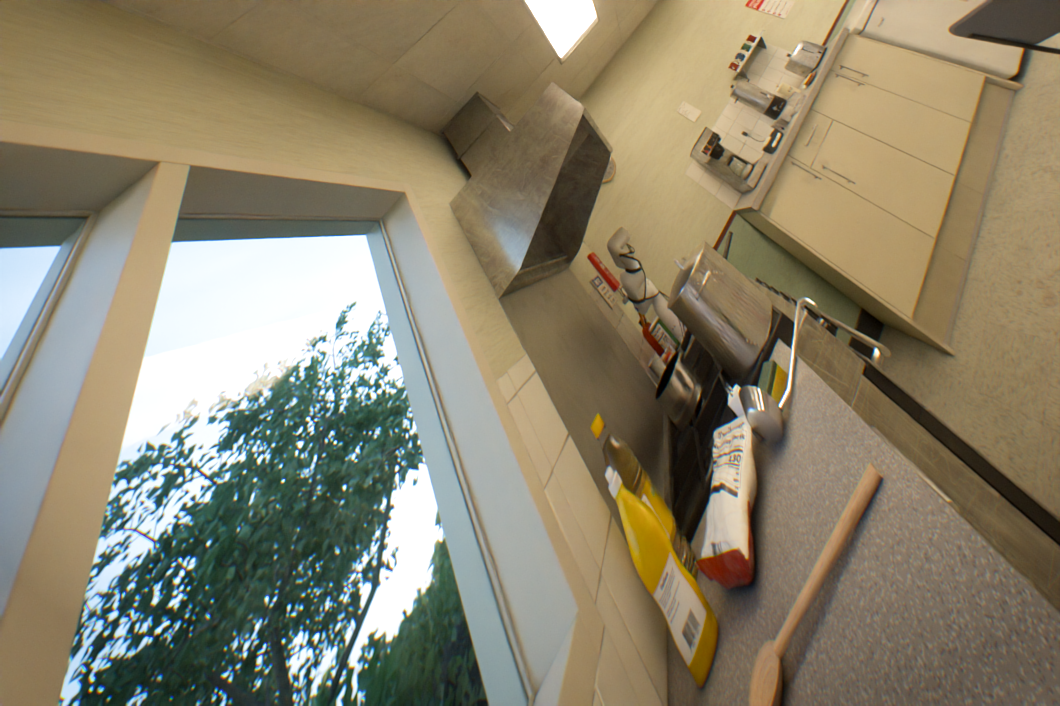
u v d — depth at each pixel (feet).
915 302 4.714
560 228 6.230
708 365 3.728
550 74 8.790
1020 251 4.295
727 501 1.728
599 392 3.319
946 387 4.206
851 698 0.979
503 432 2.128
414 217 3.398
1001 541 1.790
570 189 6.632
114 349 1.191
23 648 0.742
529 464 2.068
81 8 2.349
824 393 1.764
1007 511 1.833
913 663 0.901
